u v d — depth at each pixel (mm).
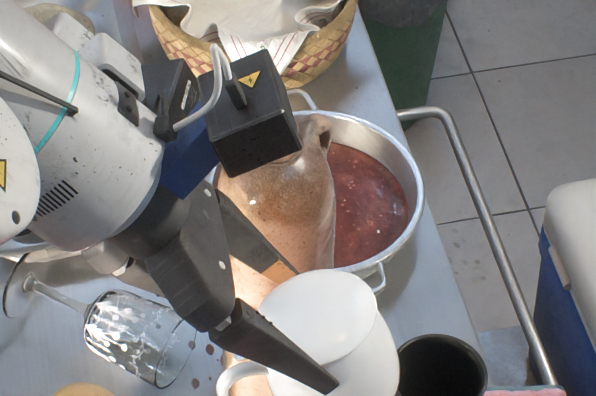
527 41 2782
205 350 1284
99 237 867
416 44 2448
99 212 856
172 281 900
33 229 875
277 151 869
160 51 1521
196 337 1293
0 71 793
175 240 903
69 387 1128
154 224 896
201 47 1418
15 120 787
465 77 2721
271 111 855
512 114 2661
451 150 2605
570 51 2765
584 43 2779
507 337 1785
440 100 2683
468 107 2672
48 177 835
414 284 1331
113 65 893
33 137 821
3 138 769
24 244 1330
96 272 1338
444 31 2798
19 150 776
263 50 901
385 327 1008
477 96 2690
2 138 768
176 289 899
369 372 988
